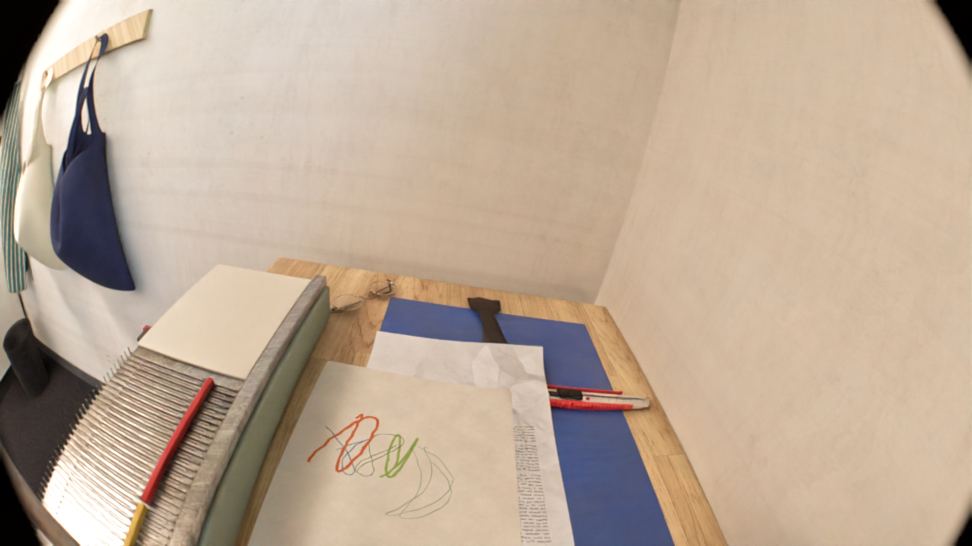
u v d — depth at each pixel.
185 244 0.602
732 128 0.370
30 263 0.502
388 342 0.452
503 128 0.570
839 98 0.199
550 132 0.578
